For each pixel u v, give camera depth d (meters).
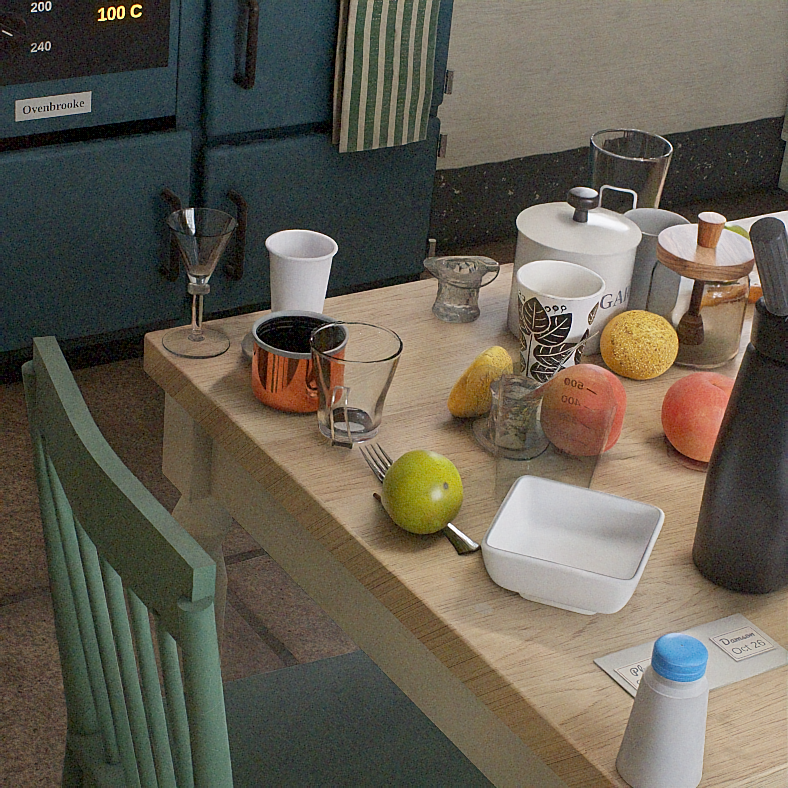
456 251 4.096
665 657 1.390
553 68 4.053
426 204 3.676
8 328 3.312
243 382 1.911
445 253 4.083
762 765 1.468
